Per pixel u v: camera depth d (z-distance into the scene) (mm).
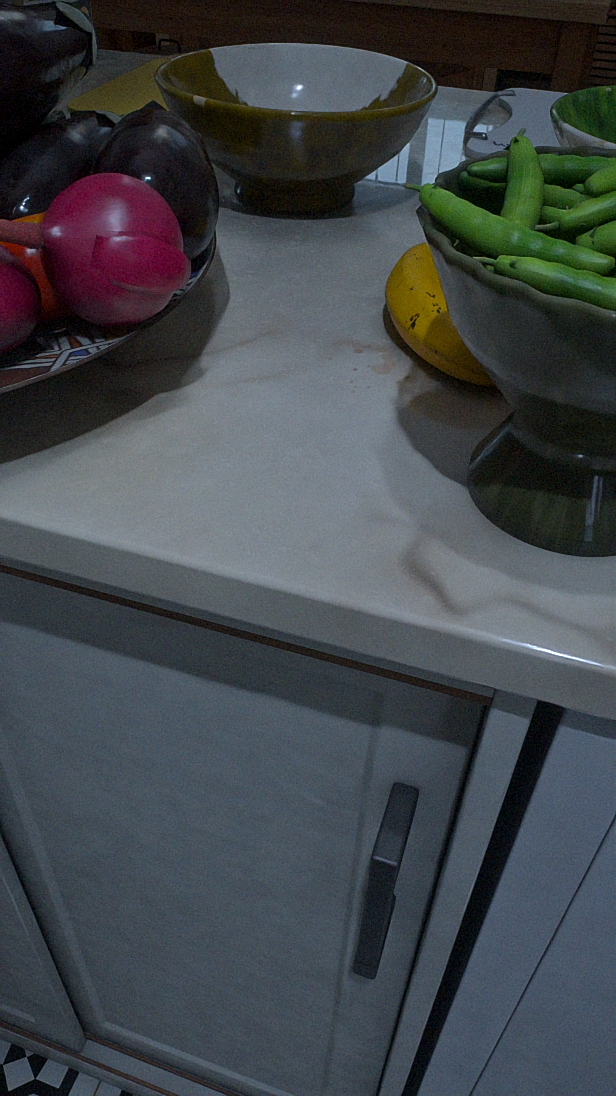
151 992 866
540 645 323
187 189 420
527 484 362
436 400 452
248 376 465
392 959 626
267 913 656
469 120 827
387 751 465
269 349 488
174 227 377
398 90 667
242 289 546
